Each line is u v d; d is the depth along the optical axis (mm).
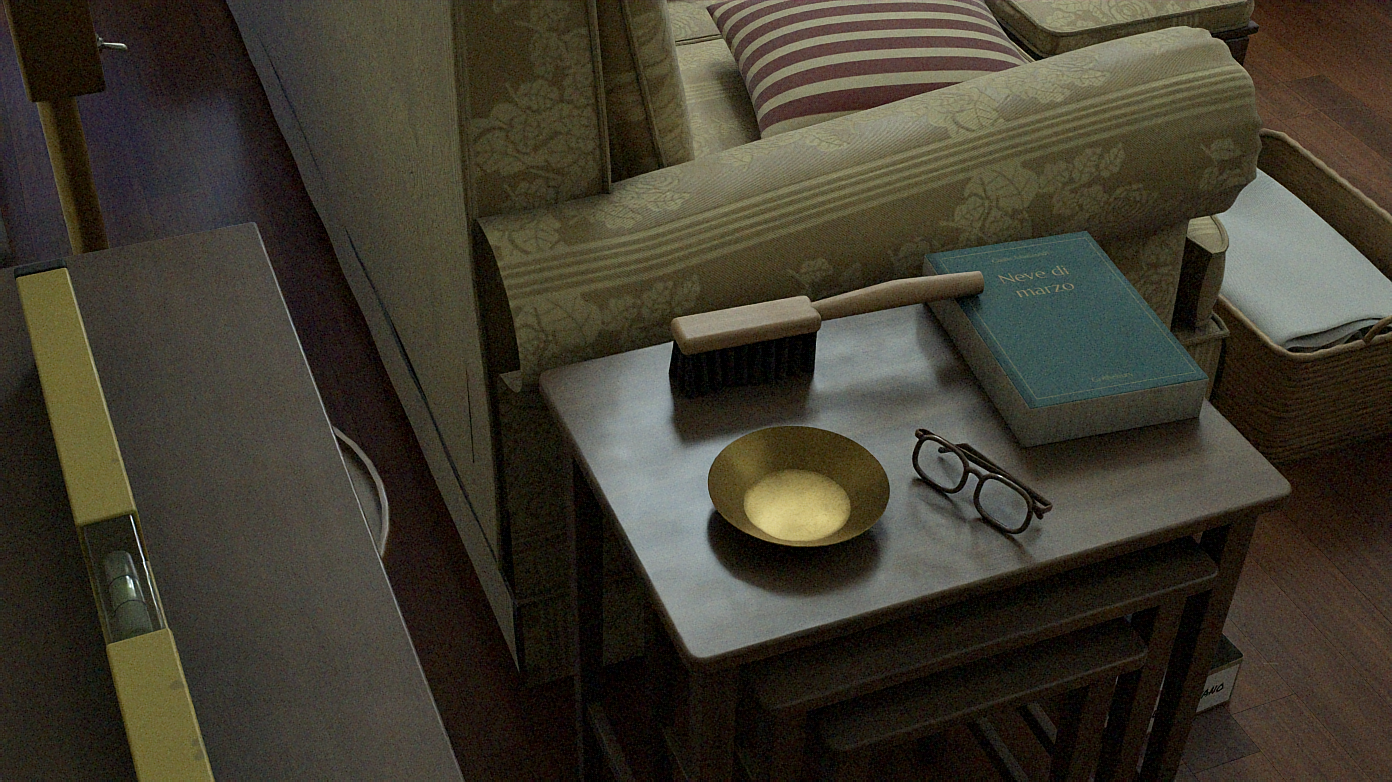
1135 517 1428
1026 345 1535
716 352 1518
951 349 1601
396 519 2209
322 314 2547
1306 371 2202
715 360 1524
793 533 1400
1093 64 1779
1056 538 1406
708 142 2116
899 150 1695
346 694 606
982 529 1412
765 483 1447
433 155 1717
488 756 1915
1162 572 1478
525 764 1907
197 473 694
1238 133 1780
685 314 1629
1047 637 1435
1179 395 1507
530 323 1580
